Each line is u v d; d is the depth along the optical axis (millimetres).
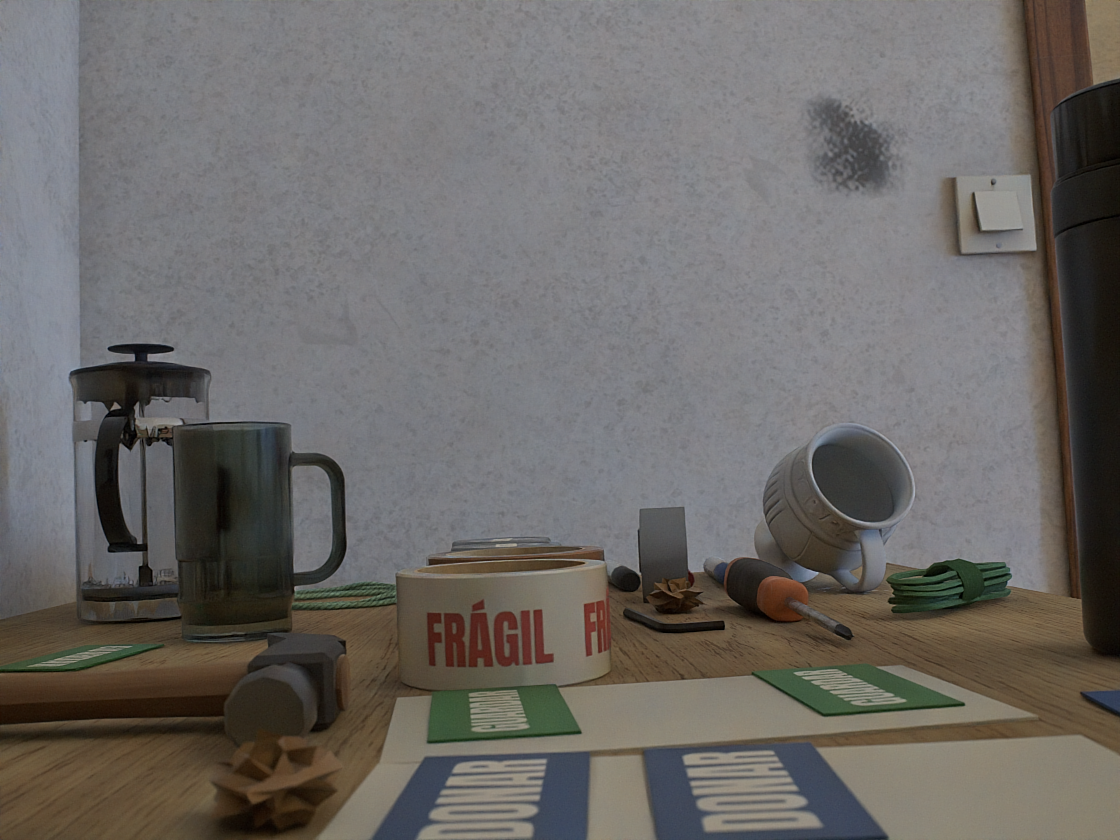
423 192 1088
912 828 244
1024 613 609
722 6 1110
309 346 1074
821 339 1089
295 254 1079
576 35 1103
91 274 1072
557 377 1079
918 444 1085
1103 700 363
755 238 1094
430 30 1099
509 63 1099
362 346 1075
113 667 557
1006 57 1116
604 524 1070
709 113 1102
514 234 1087
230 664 394
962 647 502
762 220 1096
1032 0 1109
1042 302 1099
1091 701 370
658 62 1104
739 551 1073
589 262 1088
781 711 377
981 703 372
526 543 860
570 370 1080
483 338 1079
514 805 274
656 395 1081
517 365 1079
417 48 1097
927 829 242
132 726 403
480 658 445
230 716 337
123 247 1075
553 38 1102
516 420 1075
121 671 395
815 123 1105
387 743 355
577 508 1071
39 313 977
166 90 1087
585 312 1084
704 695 413
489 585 447
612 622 663
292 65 1092
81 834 269
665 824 252
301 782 266
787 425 1082
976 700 378
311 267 1079
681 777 293
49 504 982
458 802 278
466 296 1082
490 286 1083
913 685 405
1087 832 233
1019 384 1092
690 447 1078
